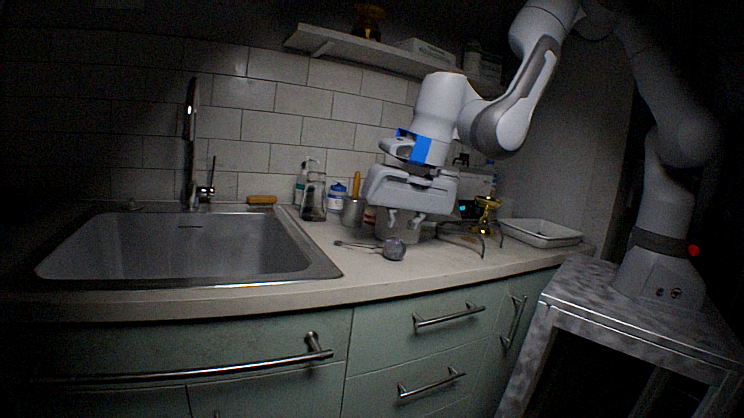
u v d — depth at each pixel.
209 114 0.873
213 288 0.438
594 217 0.992
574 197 1.065
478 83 1.095
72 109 0.680
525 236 0.917
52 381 0.287
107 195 0.781
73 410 0.353
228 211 0.855
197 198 0.831
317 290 0.490
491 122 0.472
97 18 0.654
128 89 0.744
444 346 0.713
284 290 0.473
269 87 0.936
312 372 0.551
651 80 0.464
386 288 0.554
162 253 0.769
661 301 0.471
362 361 0.601
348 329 0.564
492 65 1.202
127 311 0.359
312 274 0.539
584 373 1.306
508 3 1.290
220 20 0.820
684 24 1.090
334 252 0.665
